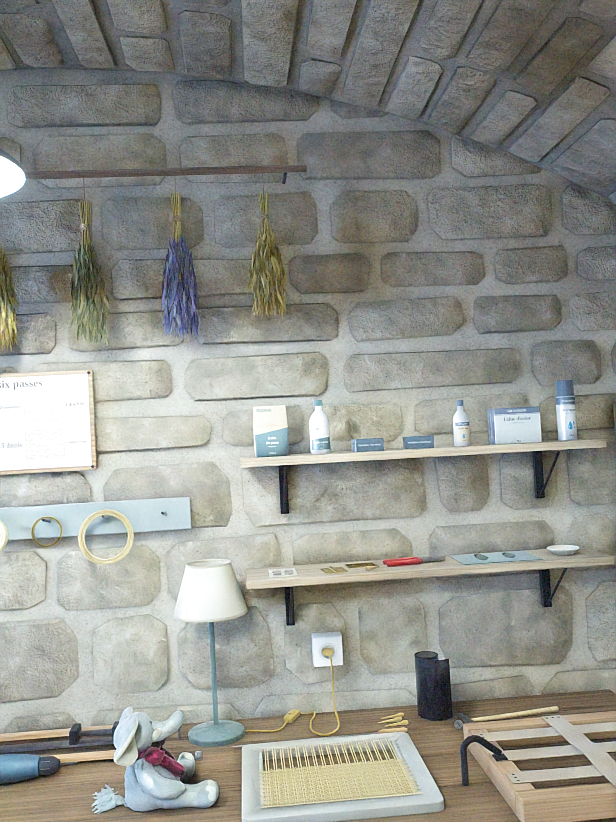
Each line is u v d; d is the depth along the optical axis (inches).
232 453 89.57
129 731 65.33
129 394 88.34
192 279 83.46
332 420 89.91
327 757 75.58
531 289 92.98
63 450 86.67
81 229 83.74
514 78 76.42
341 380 90.84
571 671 91.44
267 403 90.09
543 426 92.13
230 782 71.29
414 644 89.83
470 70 77.17
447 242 92.41
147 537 88.49
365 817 63.24
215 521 88.77
